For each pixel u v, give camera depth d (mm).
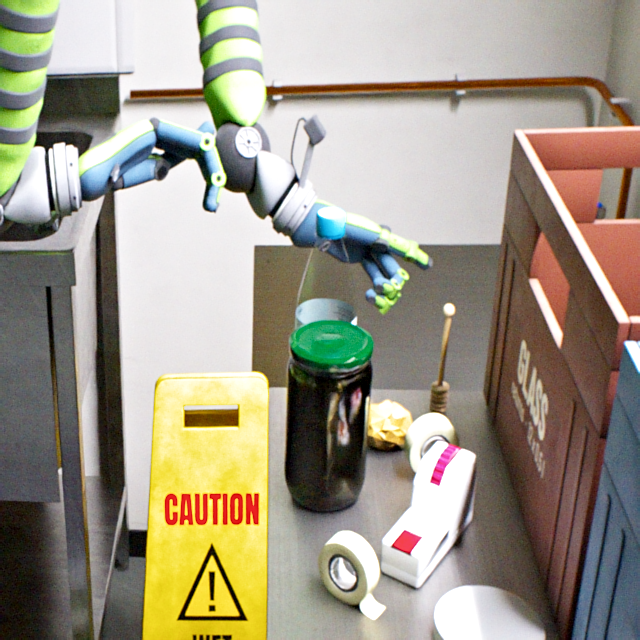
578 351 943
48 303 1790
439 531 1081
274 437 1288
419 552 1051
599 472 899
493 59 2055
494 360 1255
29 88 1123
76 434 1852
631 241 1203
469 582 1066
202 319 2378
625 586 804
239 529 2033
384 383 2367
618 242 1206
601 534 858
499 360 1231
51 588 2260
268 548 1131
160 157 1255
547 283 1237
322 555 1055
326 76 2119
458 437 1259
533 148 1177
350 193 2207
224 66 1373
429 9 2037
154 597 2081
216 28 1384
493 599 1019
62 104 2212
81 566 1967
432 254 2230
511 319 1179
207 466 2013
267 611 1059
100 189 1214
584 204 1194
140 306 2390
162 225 2303
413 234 2221
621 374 823
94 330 2223
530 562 1082
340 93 2128
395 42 2071
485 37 2041
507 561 1085
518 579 1064
